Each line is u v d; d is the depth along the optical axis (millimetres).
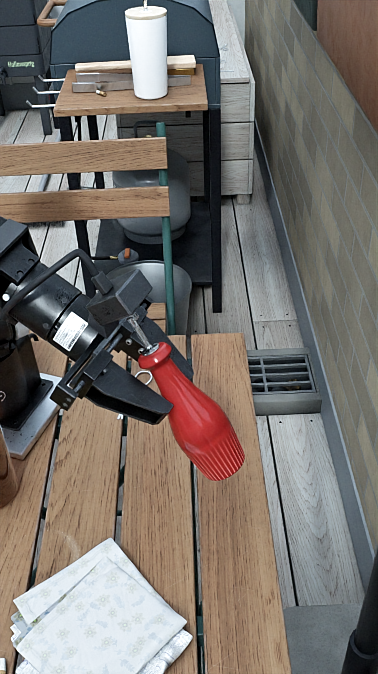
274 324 2127
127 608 629
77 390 592
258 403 1797
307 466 1676
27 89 3637
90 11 1604
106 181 2962
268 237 2544
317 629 1285
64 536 704
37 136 3391
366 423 1364
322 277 1750
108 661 591
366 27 783
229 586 654
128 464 778
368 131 1255
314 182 1800
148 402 611
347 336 1499
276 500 1598
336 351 1619
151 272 2011
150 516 721
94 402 613
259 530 703
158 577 664
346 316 1500
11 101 3675
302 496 1605
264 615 630
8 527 715
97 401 615
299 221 2066
